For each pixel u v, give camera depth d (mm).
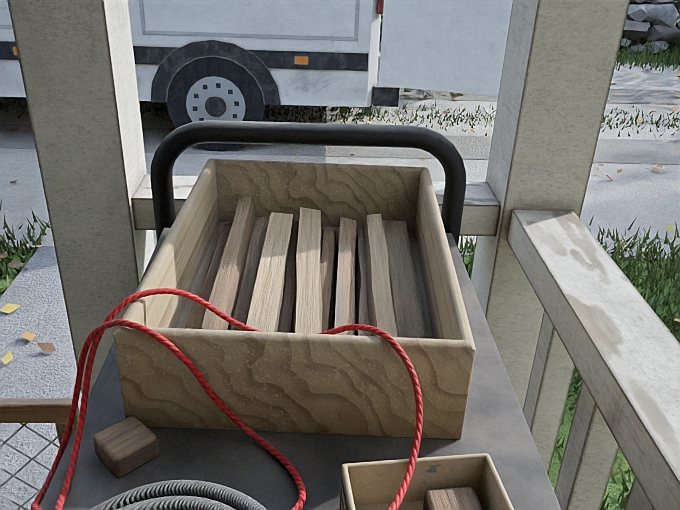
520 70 716
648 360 527
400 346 403
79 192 744
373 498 388
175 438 436
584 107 716
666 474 434
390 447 435
